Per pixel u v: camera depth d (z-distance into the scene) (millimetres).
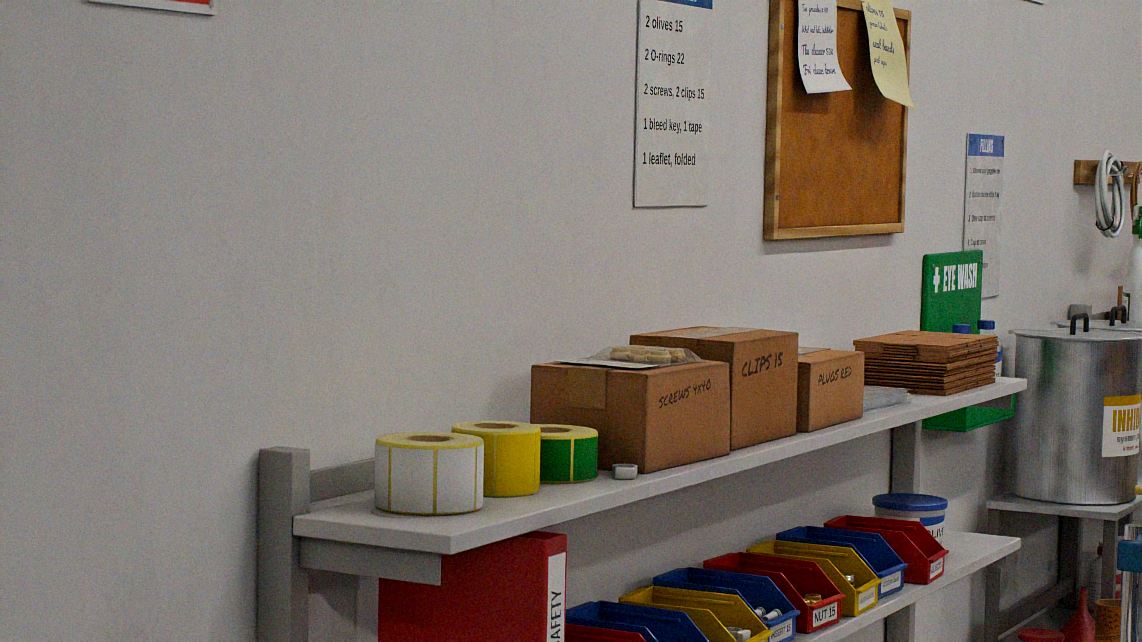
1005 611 4164
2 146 1694
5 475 1717
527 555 2039
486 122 2343
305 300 2065
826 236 3190
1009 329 4084
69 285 1771
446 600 2086
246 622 2011
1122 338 3857
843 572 2925
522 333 2439
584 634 2389
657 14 2685
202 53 1906
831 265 3261
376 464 2037
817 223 3171
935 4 3610
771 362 2584
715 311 2899
